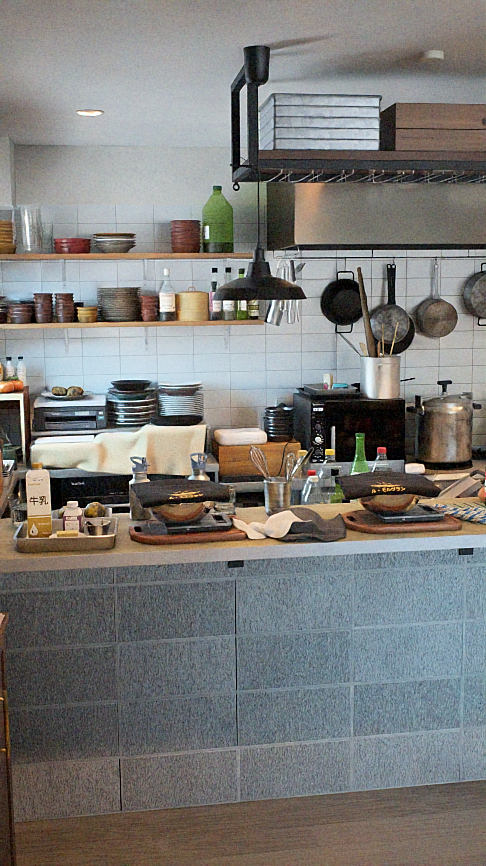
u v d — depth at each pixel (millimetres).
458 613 3301
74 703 3140
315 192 4406
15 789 3151
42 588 3069
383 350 4988
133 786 3211
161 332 5147
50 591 3074
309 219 4420
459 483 3612
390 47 2982
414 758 3355
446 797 3295
